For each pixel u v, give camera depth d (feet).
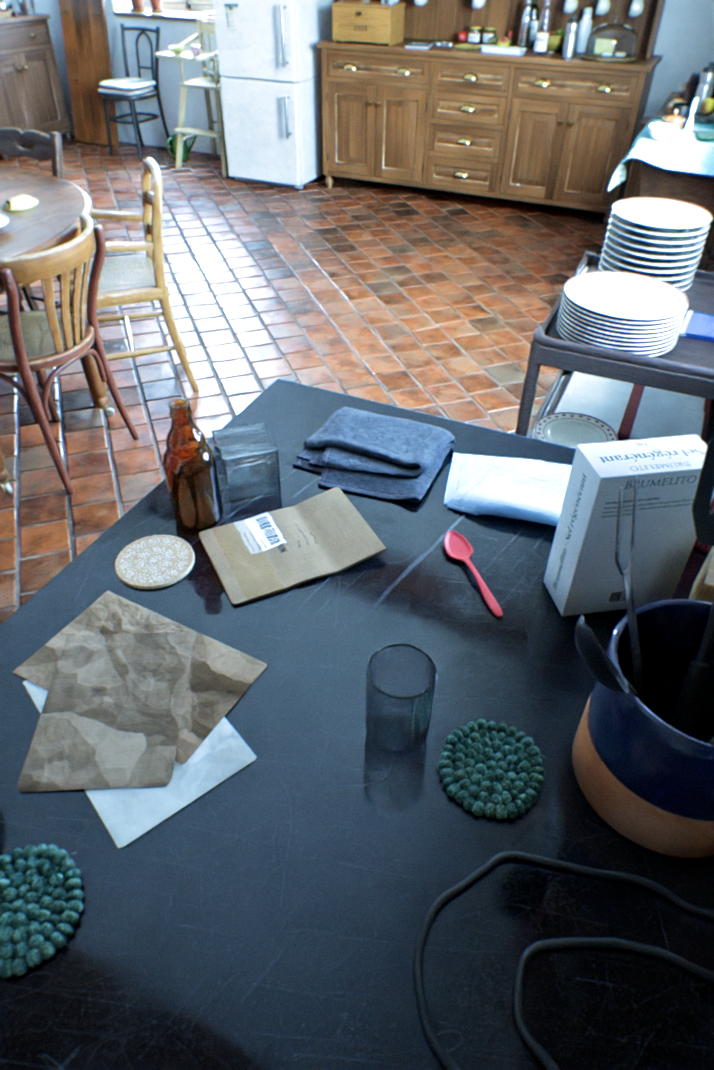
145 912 1.976
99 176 18.197
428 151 16.133
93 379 8.918
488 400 9.829
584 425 5.948
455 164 16.062
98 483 8.278
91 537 7.556
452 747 2.351
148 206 9.332
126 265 9.468
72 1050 1.733
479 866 2.083
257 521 3.242
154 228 8.423
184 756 2.335
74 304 7.298
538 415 6.489
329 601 2.891
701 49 14.469
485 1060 1.727
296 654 2.679
